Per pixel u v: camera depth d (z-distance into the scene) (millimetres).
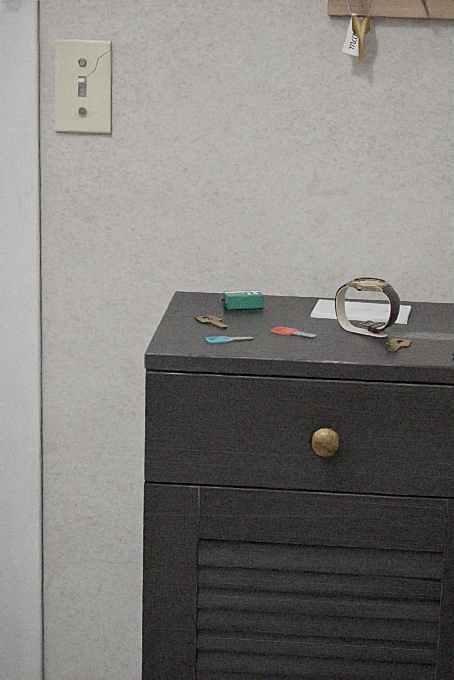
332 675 1790
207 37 1917
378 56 1906
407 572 1749
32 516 2086
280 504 1738
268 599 1776
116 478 2078
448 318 1880
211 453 1729
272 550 1764
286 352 1718
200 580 1773
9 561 2106
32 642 2134
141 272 2002
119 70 1937
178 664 1799
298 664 1794
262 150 1948
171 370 1709
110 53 1926
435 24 1891
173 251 1991
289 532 1745
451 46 1896
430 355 1721
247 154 1951
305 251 1977
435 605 1763
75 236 1996
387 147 1934
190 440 1727
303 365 1693
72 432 2066
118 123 1954
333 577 1765
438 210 1949
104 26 1924
